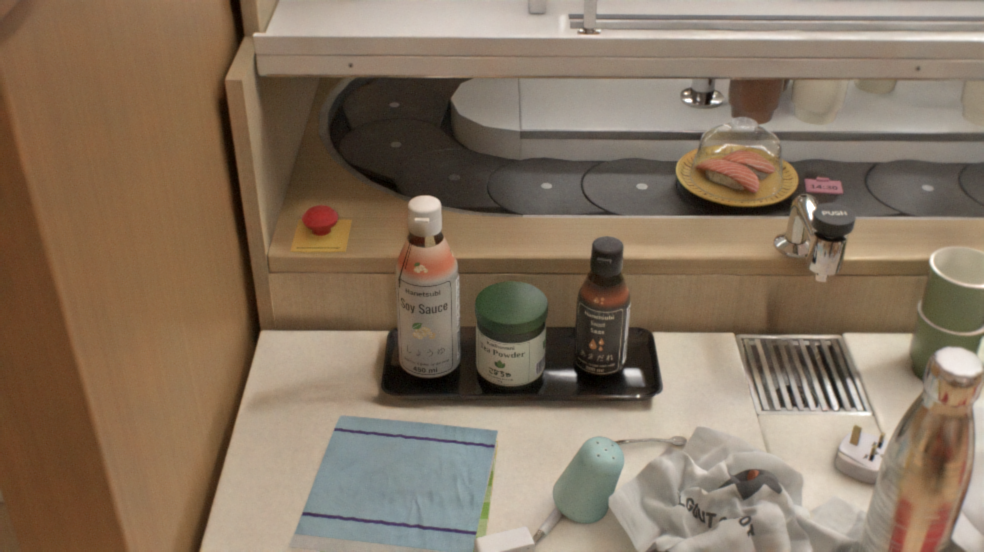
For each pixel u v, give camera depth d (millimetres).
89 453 819
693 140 1480
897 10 1300
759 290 1290
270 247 1276
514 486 1105
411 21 1265
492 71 1199
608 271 1148
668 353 1275
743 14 1288
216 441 1163
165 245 979
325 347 1280
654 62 1193
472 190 1409
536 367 1210
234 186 1238
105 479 834
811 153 1491
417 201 1123
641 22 1246
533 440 1158
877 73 1200
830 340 1302
